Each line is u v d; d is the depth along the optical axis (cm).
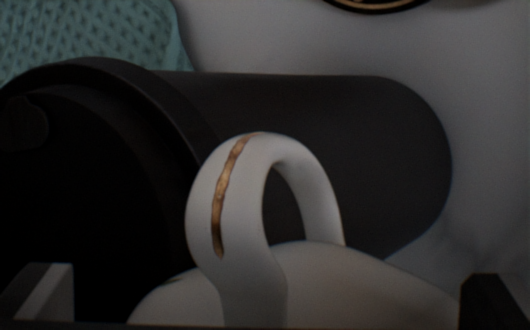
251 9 46.9
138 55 50.0
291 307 20.0
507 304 17.4
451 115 42.0
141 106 29.2
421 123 40.5
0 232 30.5
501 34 40.9
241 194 17.3
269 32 46.4
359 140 36.0
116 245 28.3
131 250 28.0
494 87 41.1
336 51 44.7
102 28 51.0
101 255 28.5
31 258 29.9
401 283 21.2
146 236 27.8
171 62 47.5
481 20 41.3
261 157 17.9
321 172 21.4
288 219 31.0
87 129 28.7
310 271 20.8
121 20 50.4
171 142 28.6
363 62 44.0
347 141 35.3
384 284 21.0
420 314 20.3
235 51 47.3
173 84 31.1
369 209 35.5
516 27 40.5
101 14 51.1
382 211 36.4
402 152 38.2
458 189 41.9
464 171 41.8
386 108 39.2
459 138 41.9
